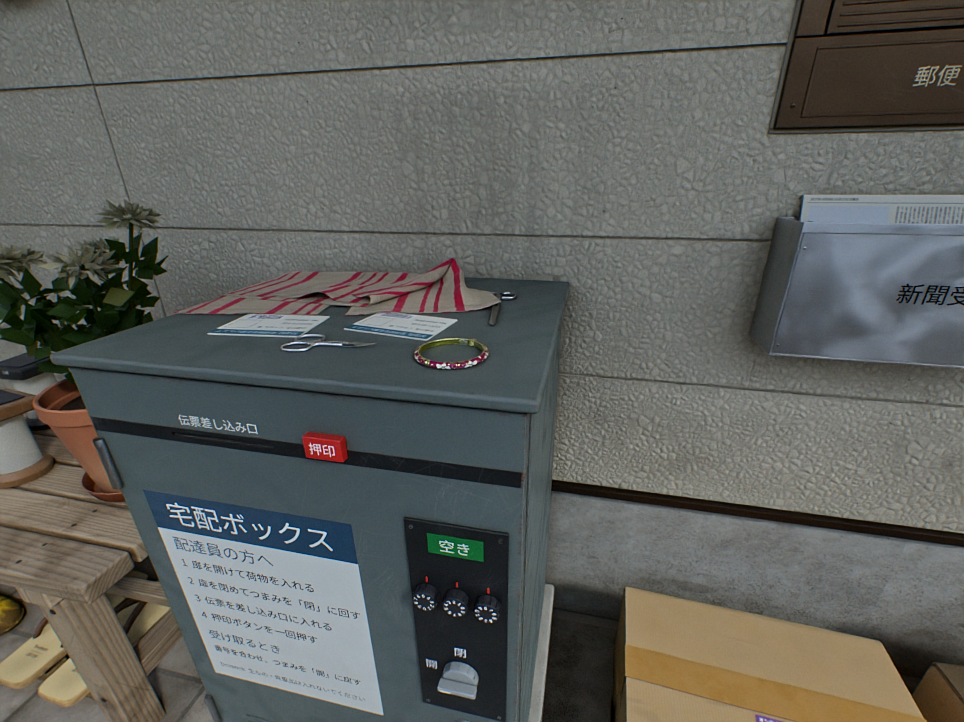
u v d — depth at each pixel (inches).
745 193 23.23
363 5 23.63
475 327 18.42
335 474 15.35
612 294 26.77
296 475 15.79
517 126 24.31
